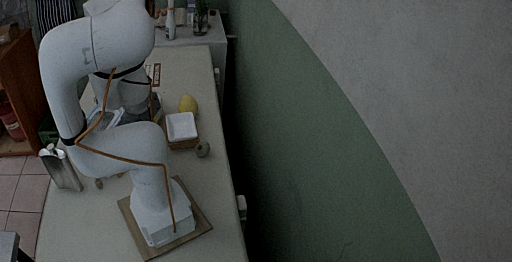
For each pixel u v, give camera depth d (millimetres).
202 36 1401
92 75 423
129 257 549
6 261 430
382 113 373
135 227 596
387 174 368
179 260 570
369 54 389
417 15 277
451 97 246
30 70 1512
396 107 342
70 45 269
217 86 1215
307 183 656
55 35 260
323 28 522
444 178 262
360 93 424
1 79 1142
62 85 292
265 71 952
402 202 335
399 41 319
